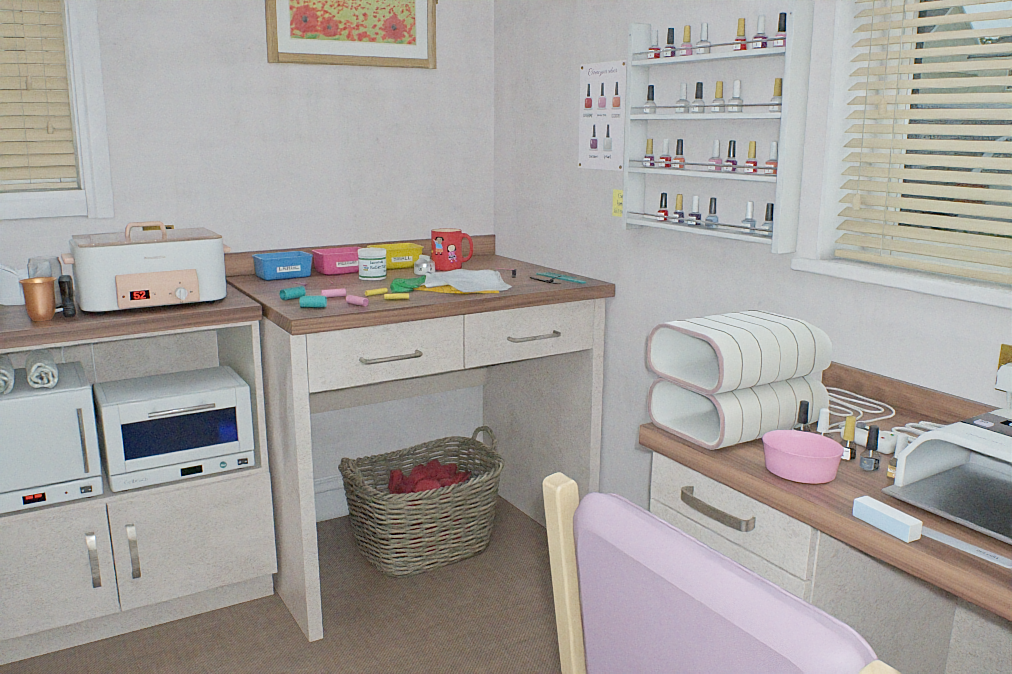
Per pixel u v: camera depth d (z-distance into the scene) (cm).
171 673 200.5
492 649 212.1
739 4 188.8
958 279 155.7
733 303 202.0
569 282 241.6
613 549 86.2
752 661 71.0
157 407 204.2
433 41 267.5
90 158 223.9
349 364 204.4
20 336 182.2
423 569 248.2
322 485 280.3
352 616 226.2
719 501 142.5
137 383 216.3
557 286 235.3
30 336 183.3
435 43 267.9
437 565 251.0
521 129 272.8
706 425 151.1
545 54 256.3
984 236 153.3
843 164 176.5
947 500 118.3
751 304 197.0
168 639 214.2
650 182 222.4
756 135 189.5
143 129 230.3
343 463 245.8
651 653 84.8
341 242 267.5
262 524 223.6
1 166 215.0
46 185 220.9
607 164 236.6
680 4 204.8
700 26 200.0
